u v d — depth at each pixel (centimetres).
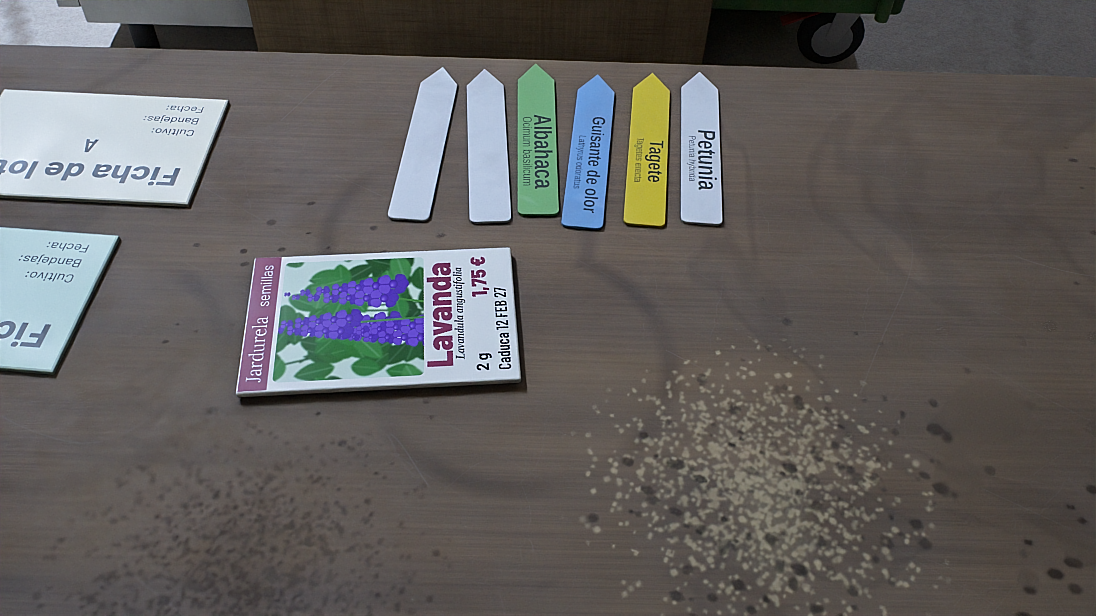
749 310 46.5
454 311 45.4
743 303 46.8
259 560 38.0
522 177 51.6
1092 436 42.6
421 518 39.3
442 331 44.7
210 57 57.6
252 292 45.8
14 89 55.3
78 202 49.9
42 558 37.8
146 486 39.9
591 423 42.3
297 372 43.0
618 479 40.6
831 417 42.9
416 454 41.1
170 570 37.6
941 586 38.1
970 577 38.3
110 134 52.8
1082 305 47.3
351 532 38.8
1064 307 47.2
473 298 45.9
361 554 38.3
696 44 183.9
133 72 56.5
